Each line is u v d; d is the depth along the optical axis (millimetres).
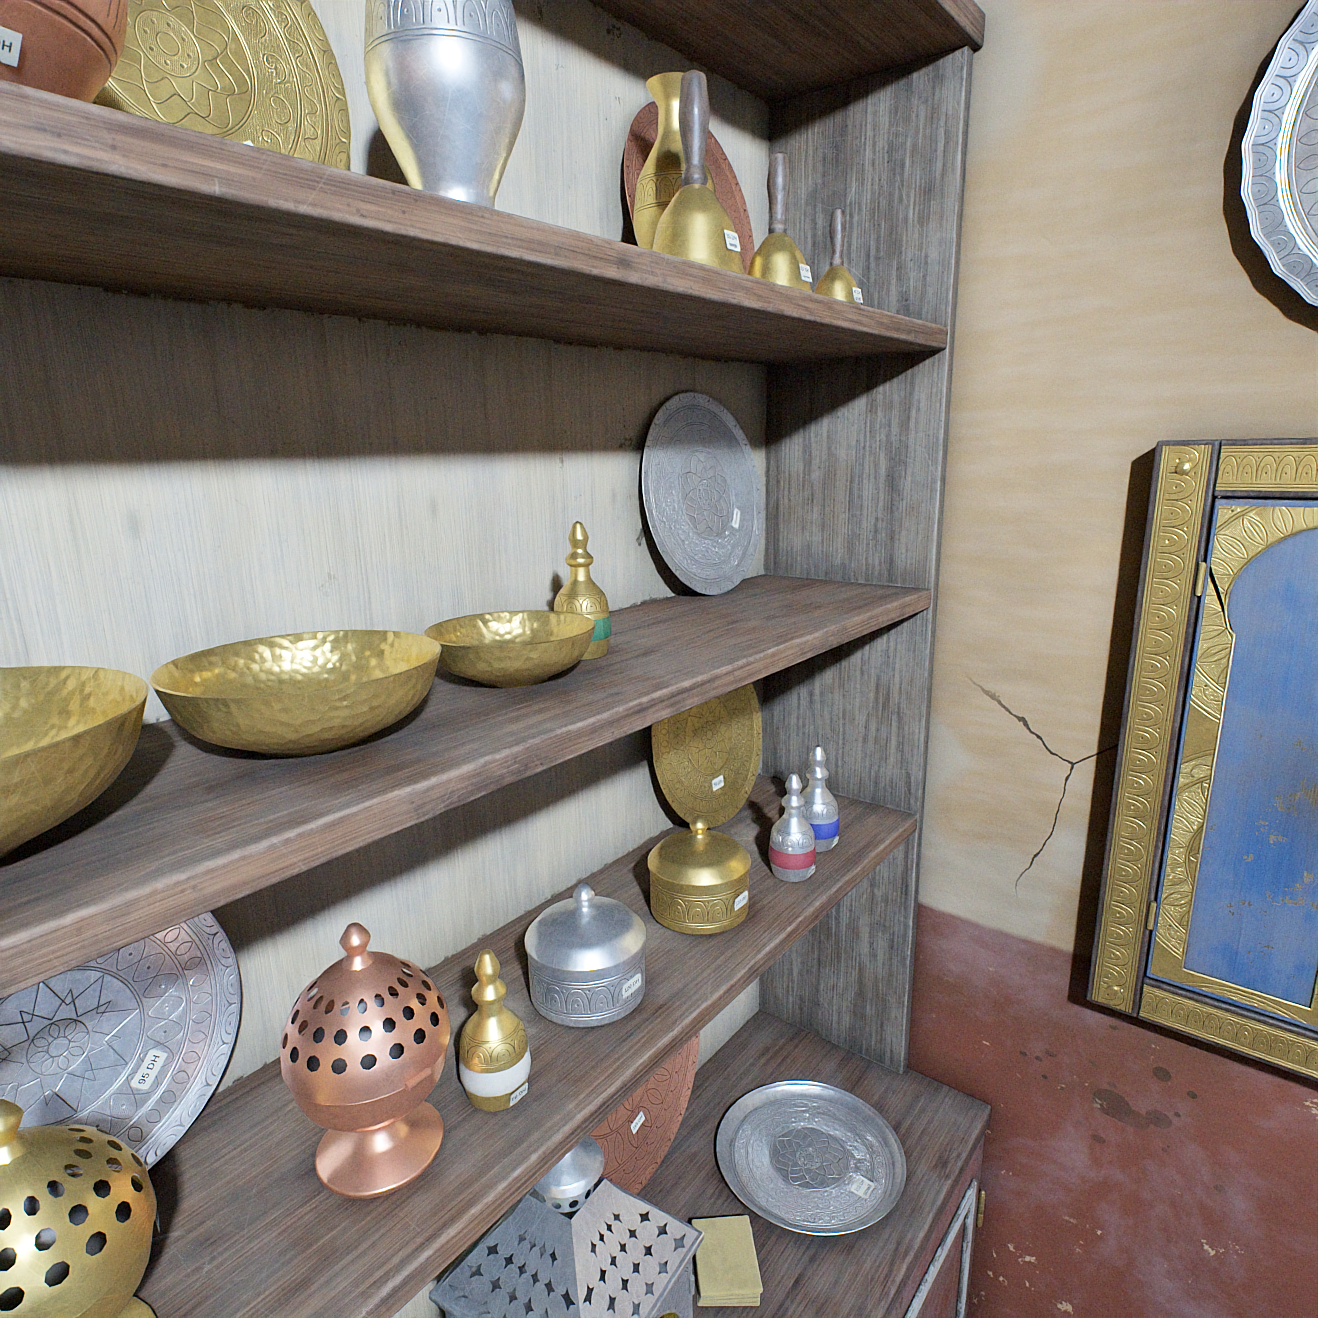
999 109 832
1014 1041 1032
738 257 615
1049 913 971
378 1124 498
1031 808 959
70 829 381
